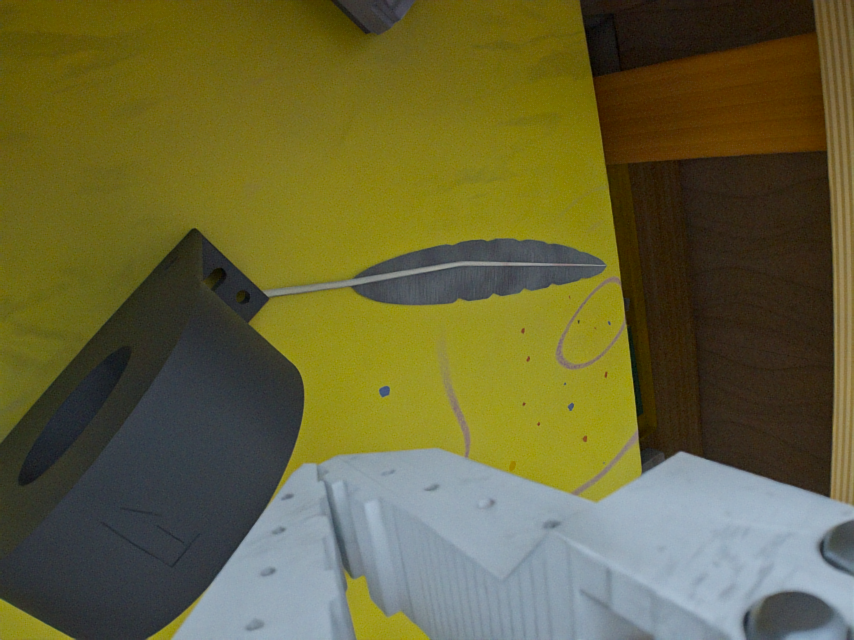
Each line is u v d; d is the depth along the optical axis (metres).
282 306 0.198
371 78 0.202
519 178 0.238
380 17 0.180
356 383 0.215
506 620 0.059
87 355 0.154
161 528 0.099
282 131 0.189
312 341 0.205
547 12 0.234
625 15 0.999
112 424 0.098
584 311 0.266
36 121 0.154
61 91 0.156
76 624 0.102
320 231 0.201
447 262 0.225
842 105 0.191
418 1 0.206
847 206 0.201
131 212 0.170
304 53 0.189
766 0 0.796
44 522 0.090
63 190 0.160
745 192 0.929
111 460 0.093
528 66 0.233
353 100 0.200
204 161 0.179
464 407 0.240
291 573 0.067
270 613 0.060
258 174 0.188
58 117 0.157
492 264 0.234
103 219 0.167
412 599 0.083
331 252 0.204
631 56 1.019
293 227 0.196
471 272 0.231
